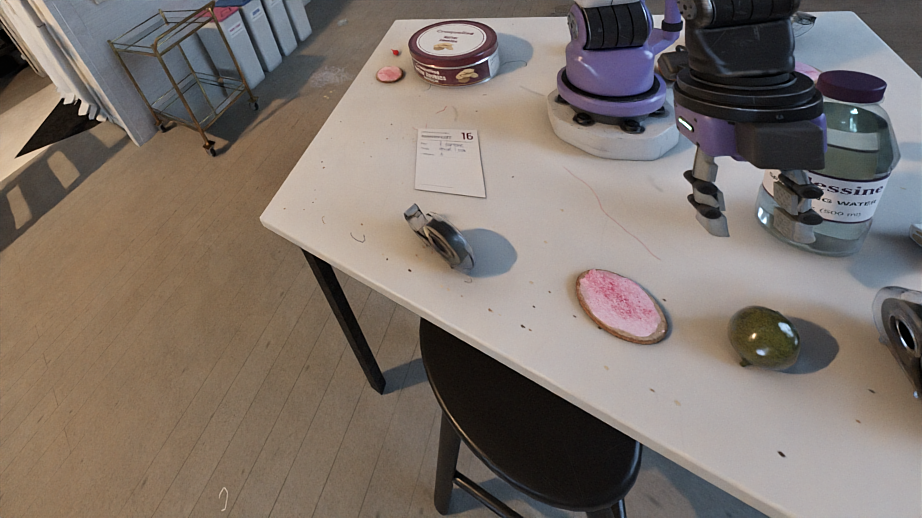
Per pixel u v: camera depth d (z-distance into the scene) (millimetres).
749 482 275
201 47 2738
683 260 399
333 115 848
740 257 385
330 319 1090
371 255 530
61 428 1101
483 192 549
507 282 441
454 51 772
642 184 480
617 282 397
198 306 1279
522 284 434
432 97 777
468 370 582
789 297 348
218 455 915
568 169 534
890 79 480
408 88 833
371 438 842
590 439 480
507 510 606
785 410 296
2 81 5810
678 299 374
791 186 279
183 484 892
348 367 973
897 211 371
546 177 536
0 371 1343
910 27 1211
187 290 1350
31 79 5196
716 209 300
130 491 917
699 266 390
